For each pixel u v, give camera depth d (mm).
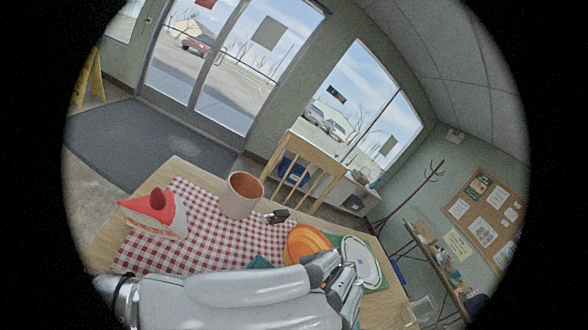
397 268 1525
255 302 56
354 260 390
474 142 1305
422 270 1323
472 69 690
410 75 1549
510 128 632
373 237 615
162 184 233
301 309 56
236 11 1073
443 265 881
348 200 2286
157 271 129
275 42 1344
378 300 303
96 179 488
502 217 724
